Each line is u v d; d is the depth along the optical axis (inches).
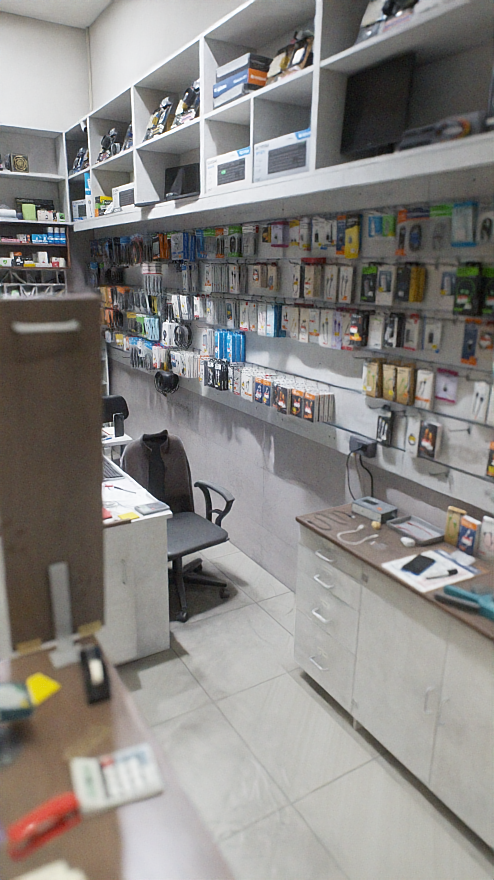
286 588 140.70
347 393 110.76
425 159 74.05
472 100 81.13
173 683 107.99
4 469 51.62
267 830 79.96
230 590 139.45
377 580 86.82
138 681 108.39
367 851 77.25
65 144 201.63
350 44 90.17
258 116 105.56
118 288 197.19
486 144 66.57
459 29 73.87
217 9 133.52
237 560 153.89
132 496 117.00
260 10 103.63
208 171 121.55
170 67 133.77
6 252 210.93
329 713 101.20
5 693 47.47
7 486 52.36
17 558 55.62
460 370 87.96
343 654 96.60
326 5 86.54
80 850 39.80
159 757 47.45
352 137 90.22
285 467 134.58
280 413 131.22
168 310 175.55
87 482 56.31
